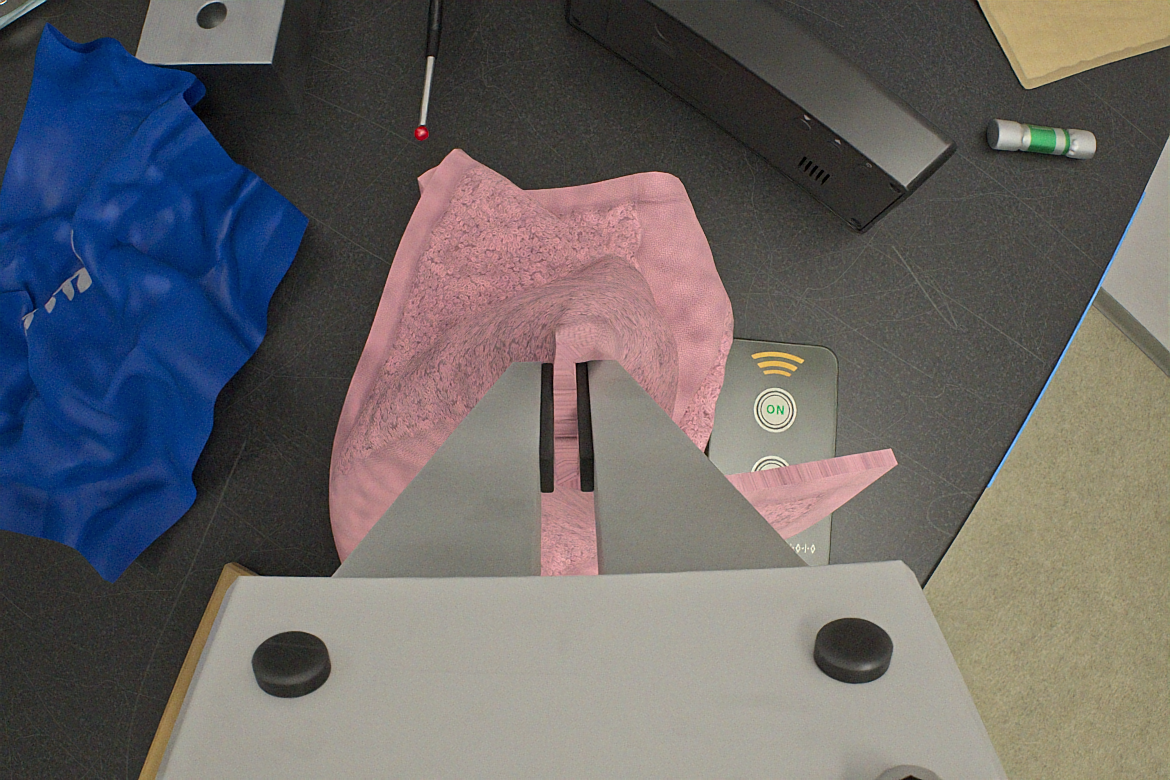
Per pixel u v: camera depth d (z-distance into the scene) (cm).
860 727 6.4
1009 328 38.5
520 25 38.1
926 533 37.3
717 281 35.6
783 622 7.4
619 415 14.9
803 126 33.7
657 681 6.8
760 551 11.3
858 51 39.2
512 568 11.0
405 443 26.5
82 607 34.3
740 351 36.6
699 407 35.7
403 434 26.3
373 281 36.6
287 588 7.7
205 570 34.9
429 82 35.9
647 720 6.5
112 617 34.4
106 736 33.8
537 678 6.9
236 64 32.1
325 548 35.4
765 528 11.7
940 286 38.4
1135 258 116.0
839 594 7.7
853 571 7.9
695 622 7.4
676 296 34.8
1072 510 128.9
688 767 6.1
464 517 12.0
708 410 35.6
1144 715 126.8
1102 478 129.8
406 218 36.9
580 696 6.7
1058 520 128.5
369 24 37.6
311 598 7.6
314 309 36.3
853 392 37.6
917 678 6.8
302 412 35.9
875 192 34.5
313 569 35.3
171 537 34.9
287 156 36.8
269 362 35.9
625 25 35.5
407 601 7.6
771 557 11.1
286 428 35.7
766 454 36.3
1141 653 127.7
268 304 36.2
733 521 11.9
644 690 6.8
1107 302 129.7
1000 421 38.0
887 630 7.3
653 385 22.2
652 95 38.2
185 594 34.8
